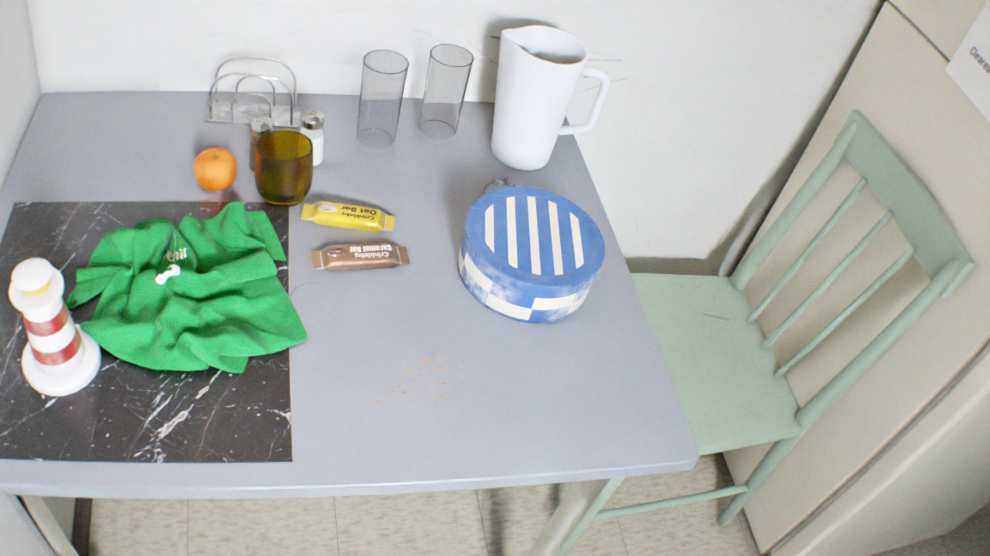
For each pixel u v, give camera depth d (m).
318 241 0.984
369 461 0.786
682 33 1.244
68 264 0.864
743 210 1.618
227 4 1.055
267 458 0.758
